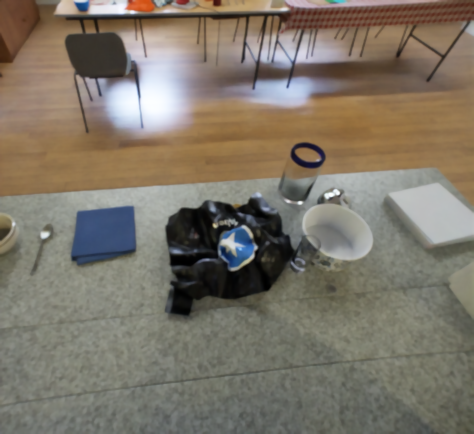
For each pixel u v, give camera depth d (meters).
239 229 0.675
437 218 0.737
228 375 0.534
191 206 0.784
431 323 0.600
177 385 0.521
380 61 3.331
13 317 0.591
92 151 2.263
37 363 0.540
